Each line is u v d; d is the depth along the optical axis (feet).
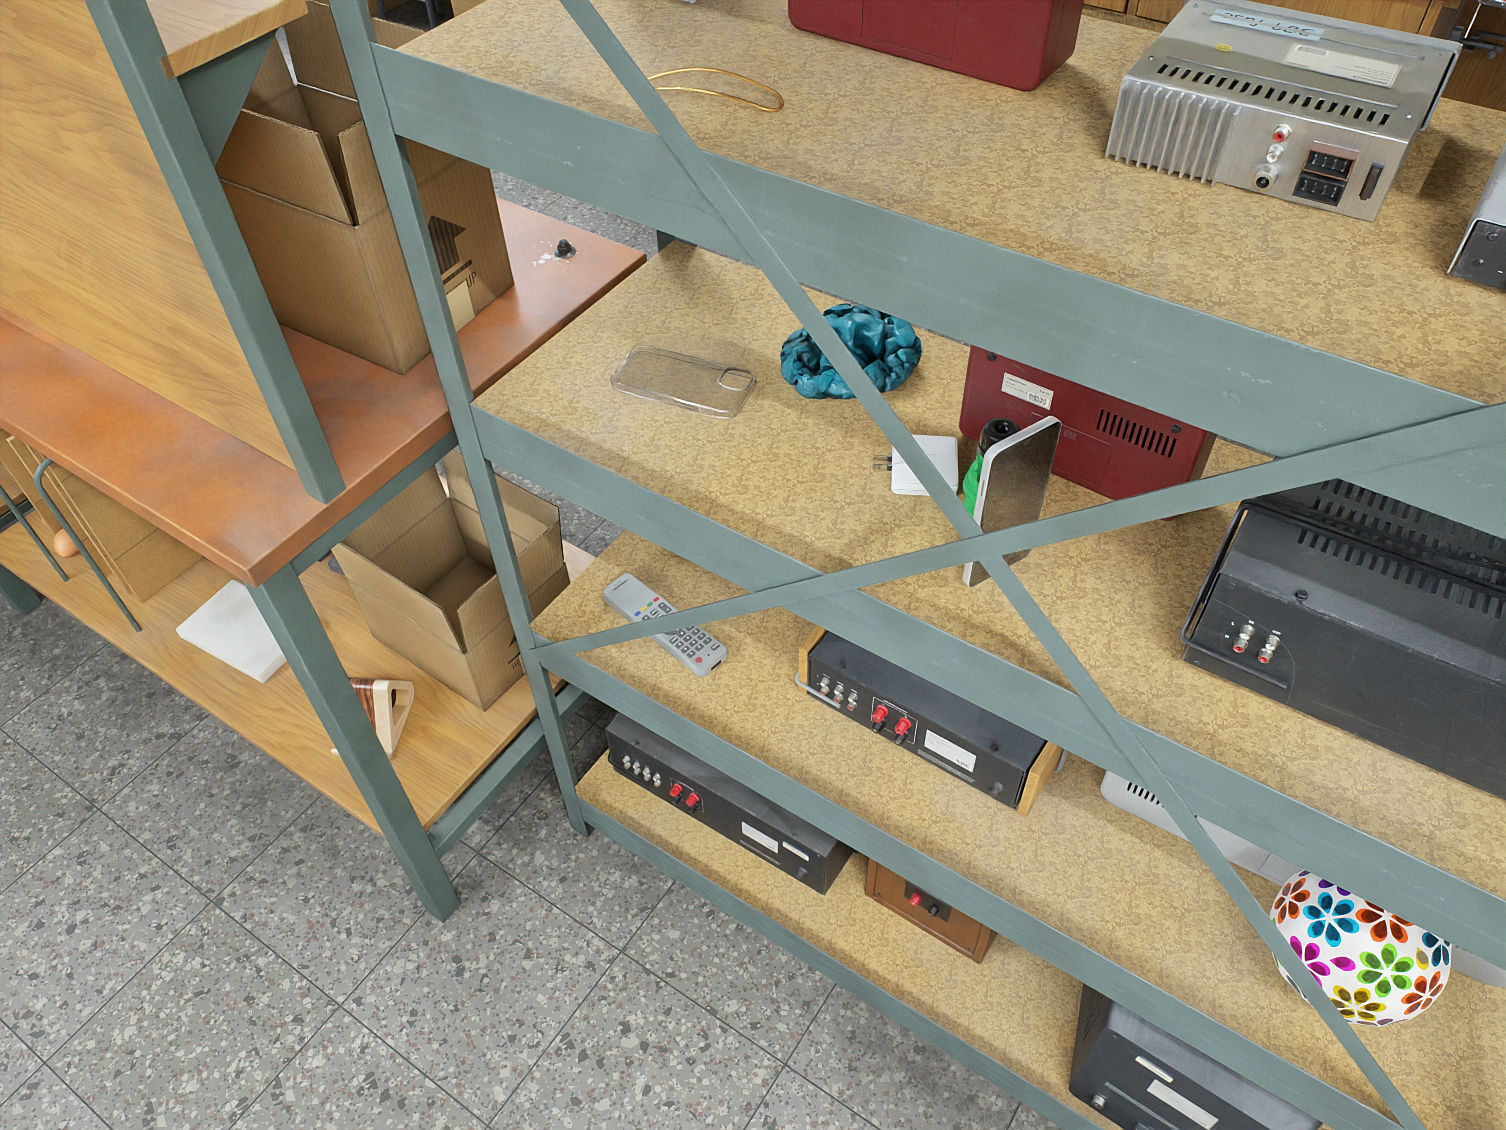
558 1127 5.165
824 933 5.391
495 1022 5.486
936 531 3.514
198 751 6.564
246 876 6.034
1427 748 2.829
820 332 2.646
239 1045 5.450
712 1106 5.204
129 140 3.030
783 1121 5.153
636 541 5.226
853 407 3.910
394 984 5.624
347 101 4.452
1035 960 5.275
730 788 5.413
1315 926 3.416
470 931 5.794
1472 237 2.185
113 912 5.921
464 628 5.419
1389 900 2.793
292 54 4.455
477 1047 5.410
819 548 3.482
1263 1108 4.045
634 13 3.218
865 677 4.292
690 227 2.681
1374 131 2.302
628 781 5.970
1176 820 3.061
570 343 4.194
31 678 6.950
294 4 3.001
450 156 4.077
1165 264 2.337
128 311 3.818
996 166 2.612
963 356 4.075
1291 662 2.893
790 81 2.918
